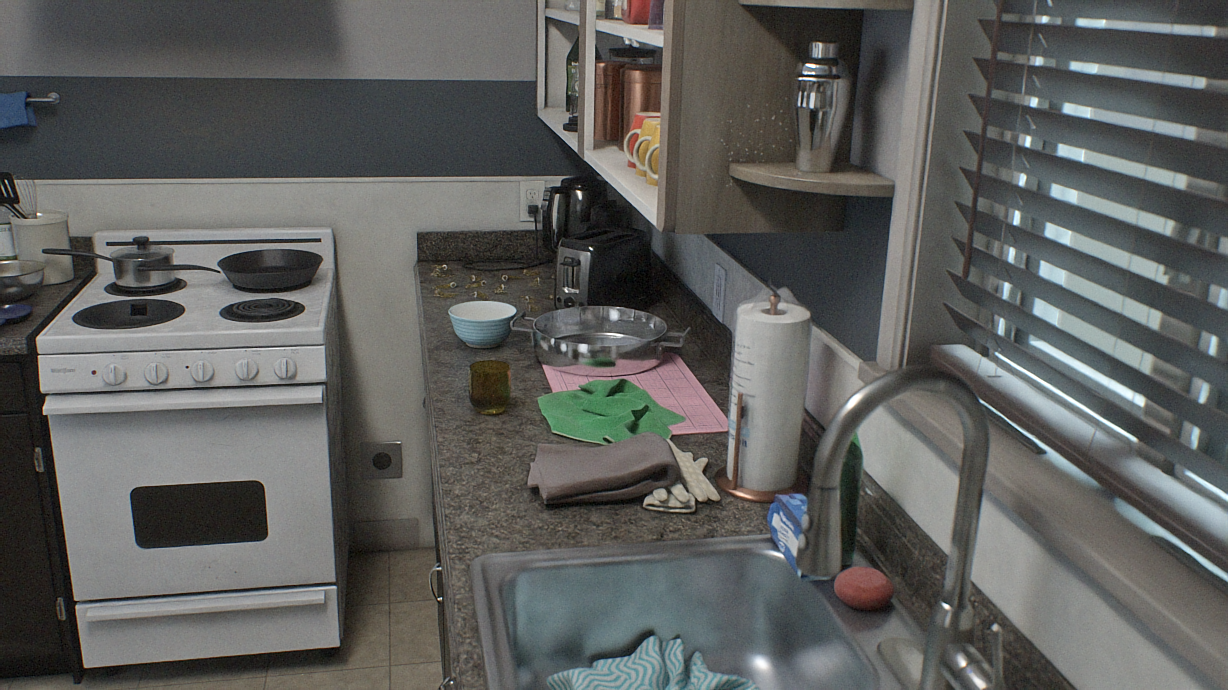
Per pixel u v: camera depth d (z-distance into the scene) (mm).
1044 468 1256
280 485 2630
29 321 2532
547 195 3012
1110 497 1189
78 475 2530
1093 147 1204
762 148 1664
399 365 3259
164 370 2473
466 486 1774
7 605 2623
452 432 1982
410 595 3183
